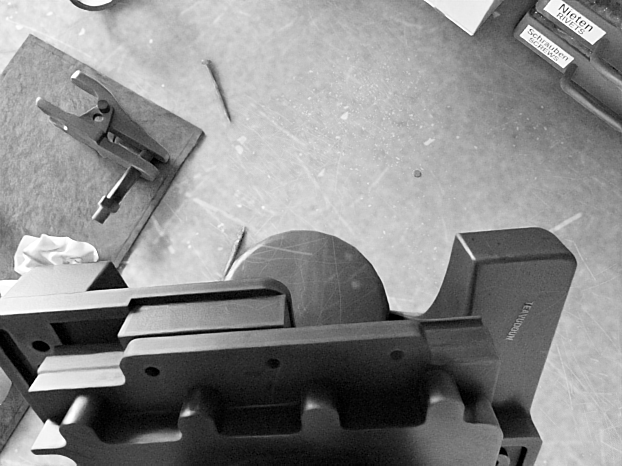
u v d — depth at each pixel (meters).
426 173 0.561
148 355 0.065
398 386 0.069
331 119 0.574
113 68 0.590
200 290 0.076
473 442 0.069
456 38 0.590
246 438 0.068
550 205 0.552
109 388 0.069
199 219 0.556
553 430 0.510
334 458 0.071
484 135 0.568
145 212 0.554
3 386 0.509
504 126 0.570
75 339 0.082
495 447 0.070
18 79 0.585
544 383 0.519
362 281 0.144
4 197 0.560
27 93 0.582
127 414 0.073
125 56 0.593
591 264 0.540
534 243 0.080
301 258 0.148
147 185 0.560
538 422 0.512
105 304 0.075
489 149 0.565
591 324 0.529
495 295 0.082
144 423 0.071
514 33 0.583
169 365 0.066
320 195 0.559
